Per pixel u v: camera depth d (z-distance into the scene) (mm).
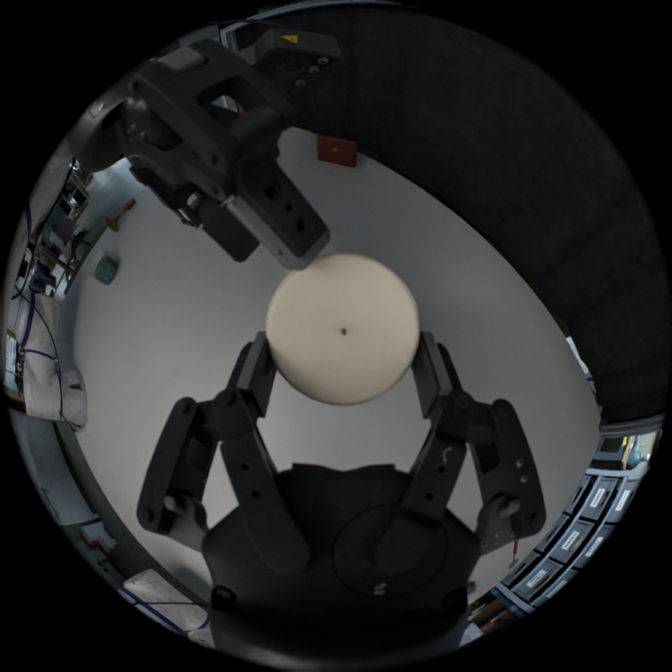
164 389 406
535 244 373
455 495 358
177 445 64
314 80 369
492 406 75
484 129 261
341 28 135
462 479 366
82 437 356
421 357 106
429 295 450
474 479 364
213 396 406
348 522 50
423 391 101
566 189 210
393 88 302
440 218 496
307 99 475
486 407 80
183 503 53
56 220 789
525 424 385
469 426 70
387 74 267
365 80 310
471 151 336
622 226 112
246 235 139
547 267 387
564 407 387
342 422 398
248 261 468
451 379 93
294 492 57
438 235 484
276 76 71
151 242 494
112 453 359
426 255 471
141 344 428
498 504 51
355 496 56
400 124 389
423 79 228
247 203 66
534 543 282
